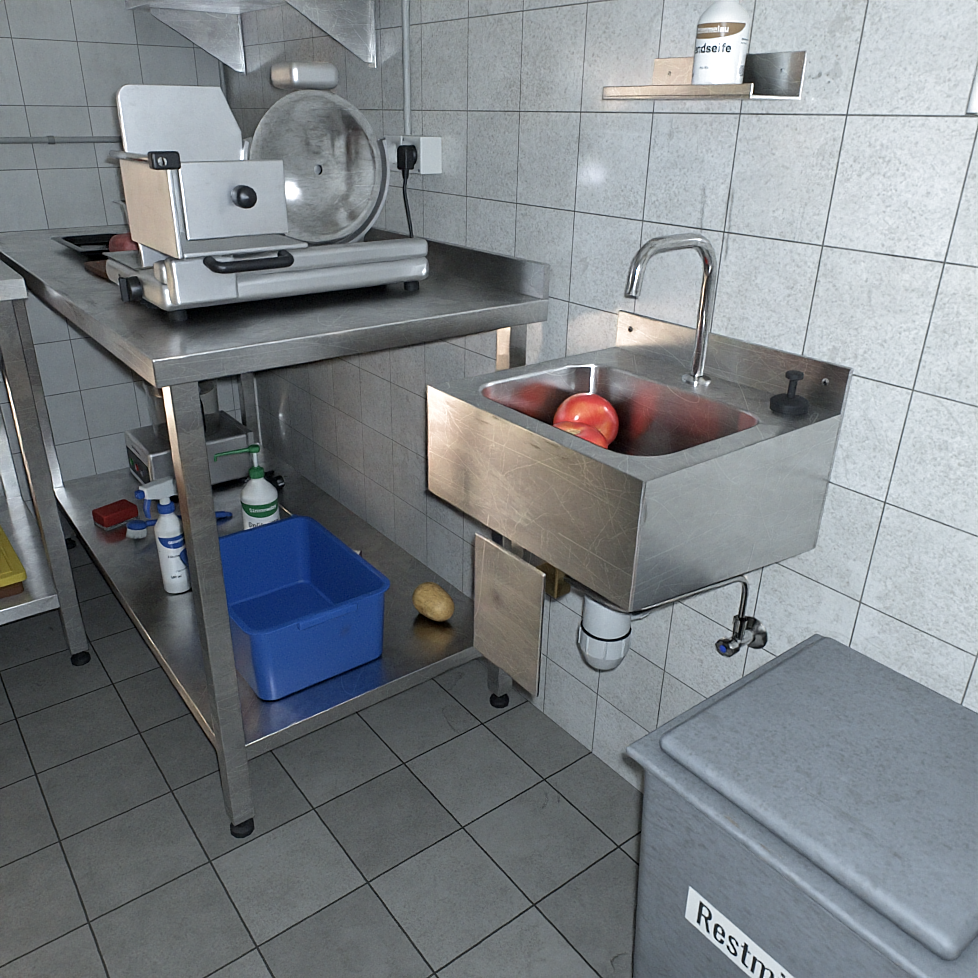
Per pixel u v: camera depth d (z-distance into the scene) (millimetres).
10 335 1600
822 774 815
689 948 903
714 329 1188
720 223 1137
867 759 835
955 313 922
